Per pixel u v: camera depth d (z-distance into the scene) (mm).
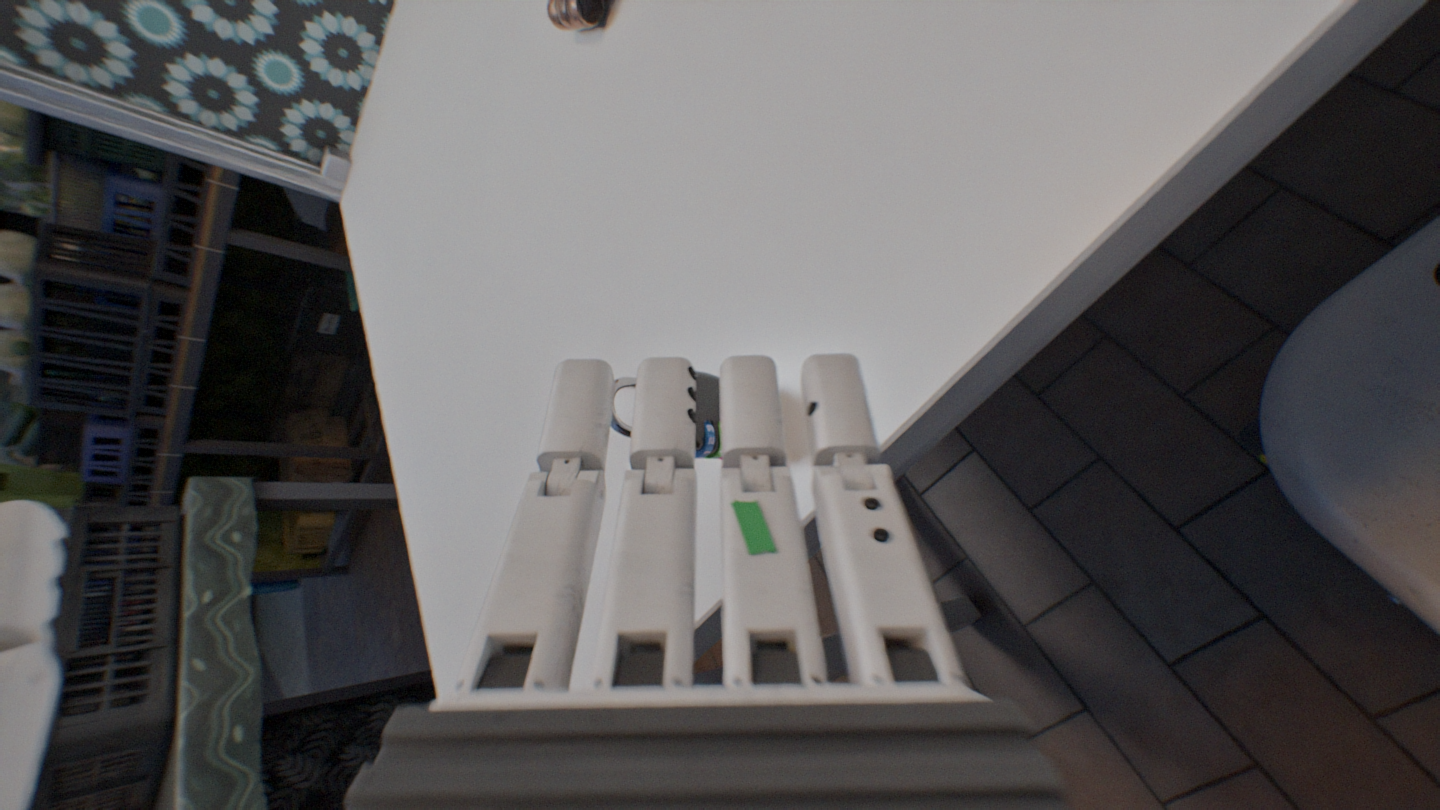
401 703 1932
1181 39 148
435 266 510
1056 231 165
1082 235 160
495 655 94
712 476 251
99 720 772
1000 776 60
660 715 67
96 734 764
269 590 3218
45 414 2168
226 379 3492
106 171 1894
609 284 319
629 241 309
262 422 3735
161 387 2101
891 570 99
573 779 60
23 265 1757
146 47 619
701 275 267
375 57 711
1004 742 65
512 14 443
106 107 617
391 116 650
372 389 2964
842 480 117
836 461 124
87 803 862
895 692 74
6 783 74
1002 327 173
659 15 309
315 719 1770
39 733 83
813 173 227
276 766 1649
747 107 256
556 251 363
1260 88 138
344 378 3310
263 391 3642
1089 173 160
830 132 223
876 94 210
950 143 189
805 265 226
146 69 631
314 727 1758
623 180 318
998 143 178
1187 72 147
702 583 249
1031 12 175
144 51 620
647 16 317
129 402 2092
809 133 230
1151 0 154
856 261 210
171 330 2342
